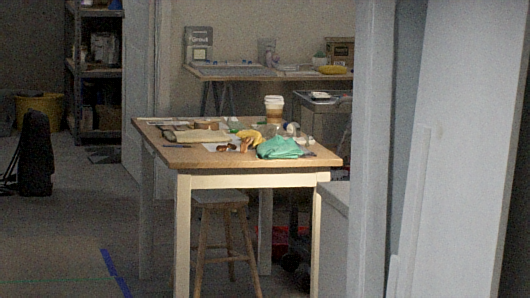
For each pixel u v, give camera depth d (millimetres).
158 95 8616
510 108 3162
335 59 8563
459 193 3421
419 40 3833
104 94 10794
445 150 3529
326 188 4541
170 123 6737
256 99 8746
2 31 11045
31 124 8638
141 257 6929
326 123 8865
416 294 3661
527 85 3278
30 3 11053
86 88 10668
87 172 9487
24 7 11049
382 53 3803
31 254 7362
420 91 3730
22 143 8690
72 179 9252
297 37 8733
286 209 8538
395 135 3864
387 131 3843
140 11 8921
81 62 10408
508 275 3403
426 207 3632
